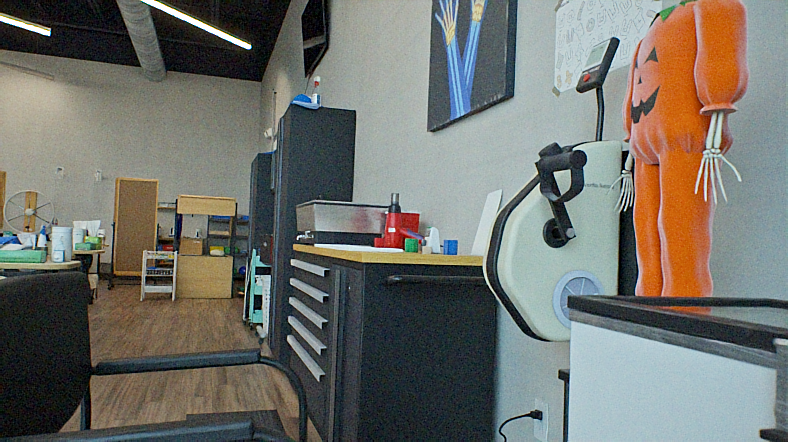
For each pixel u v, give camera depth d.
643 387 0.644
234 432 0.868
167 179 11.876
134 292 8.977
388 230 2.477
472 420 1.922
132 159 11.686
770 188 1.083
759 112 1.112
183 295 8.439
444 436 1.890
